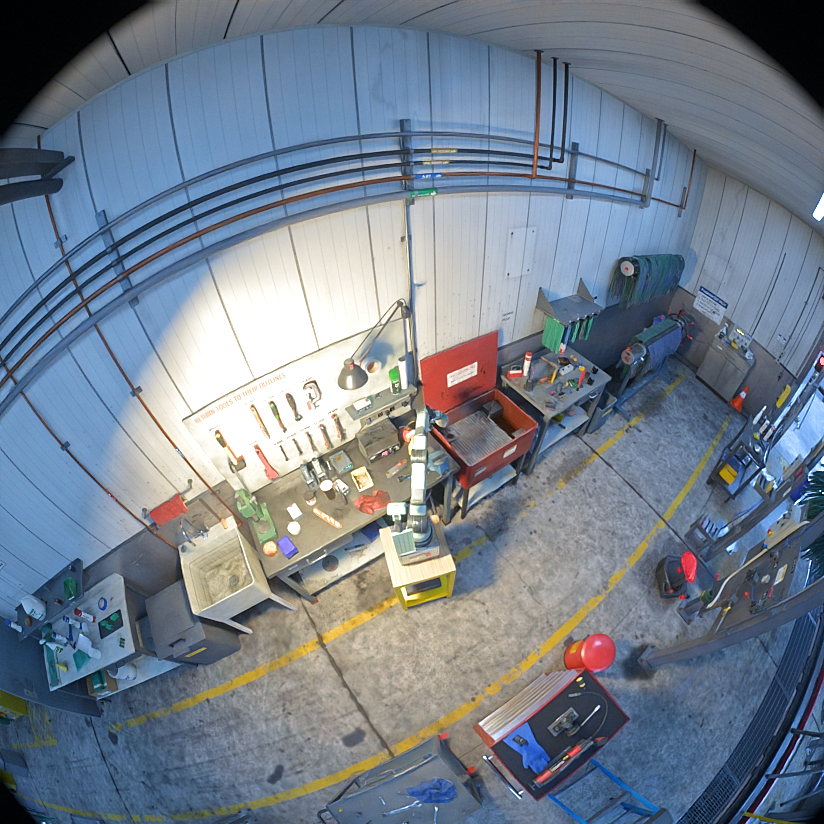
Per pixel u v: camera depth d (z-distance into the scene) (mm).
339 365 1928
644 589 2535
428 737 1953
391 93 905
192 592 1891
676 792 1202
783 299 2446
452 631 2487
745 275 2903
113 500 1467
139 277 929
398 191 1305
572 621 2453
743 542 2629
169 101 435
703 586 2435
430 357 2279
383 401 2208
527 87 1060
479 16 447
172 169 698
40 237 420
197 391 1493
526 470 3375
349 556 2714
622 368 4490
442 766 1255
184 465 1711
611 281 2999
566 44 572
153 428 1431
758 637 1917
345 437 2377
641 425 3766
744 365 3396
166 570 2113
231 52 388
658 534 2855
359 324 1846
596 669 1861
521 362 3017
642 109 1264
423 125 1114
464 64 856
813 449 1444
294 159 985
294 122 841
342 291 1634
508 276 2209
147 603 1908
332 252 1440
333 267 1504
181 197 819
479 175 1427
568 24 359
